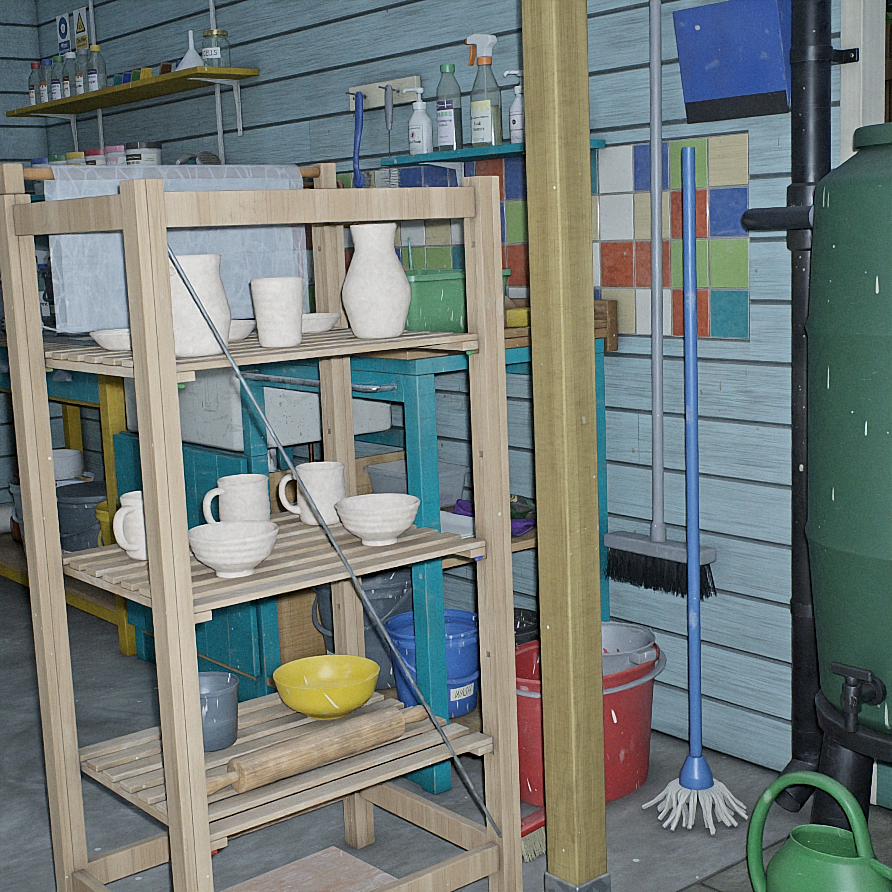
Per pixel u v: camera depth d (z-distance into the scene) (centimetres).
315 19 368.3
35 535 207.7
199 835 183.2
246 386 181.5
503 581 214.0
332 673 239.5
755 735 282.6
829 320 199.5
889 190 188.4
